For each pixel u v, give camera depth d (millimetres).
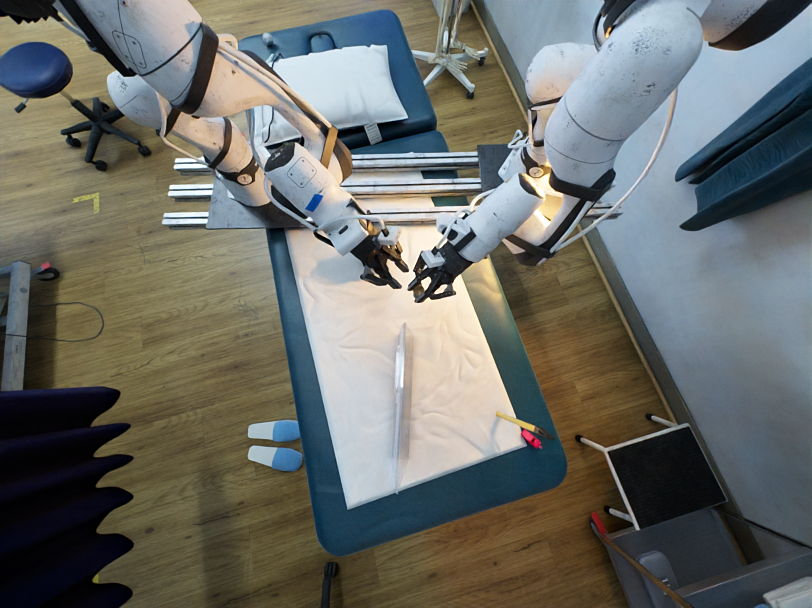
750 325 1060
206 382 1536
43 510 857
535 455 786
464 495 763
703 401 1305
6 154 1922
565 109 406
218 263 1711
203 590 1303
